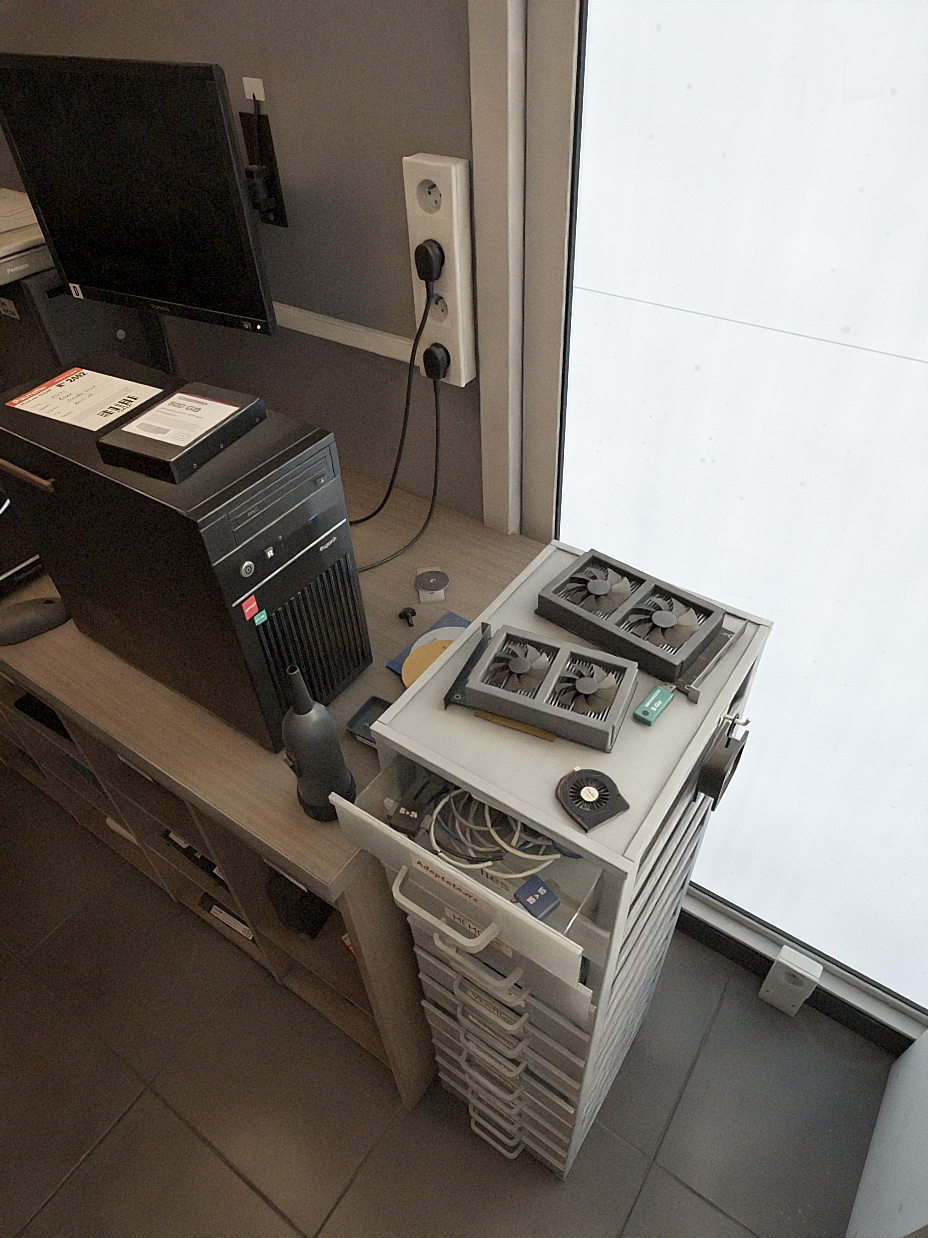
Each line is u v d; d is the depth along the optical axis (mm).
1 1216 1423
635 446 1127
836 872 1421
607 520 1240
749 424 1007
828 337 890
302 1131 1508
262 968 1739
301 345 1356
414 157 984
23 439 853
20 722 1675
